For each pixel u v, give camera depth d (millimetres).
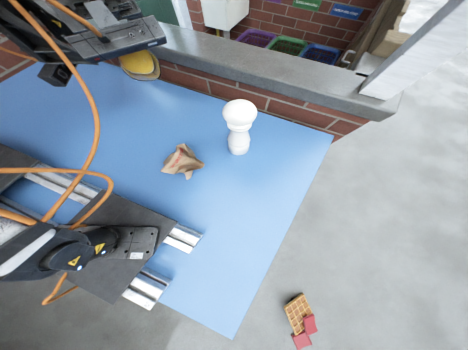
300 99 408
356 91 364
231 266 315
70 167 389
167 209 355
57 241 177
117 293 259
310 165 403
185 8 1157
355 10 1104
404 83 305
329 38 1320
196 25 1251
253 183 382
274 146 423
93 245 221
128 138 424
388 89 327
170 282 298
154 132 433
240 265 316
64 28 264
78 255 198
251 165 400
